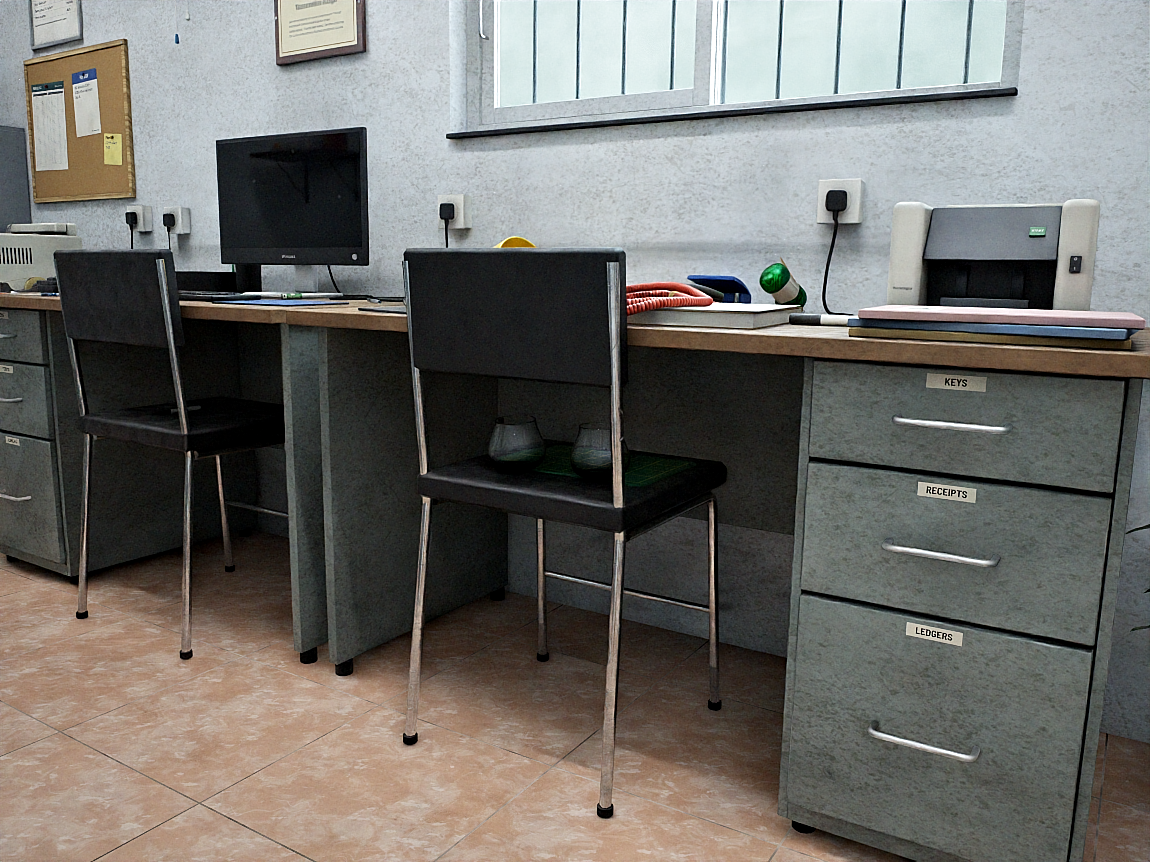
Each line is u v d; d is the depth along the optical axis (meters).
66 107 3.136
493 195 2.247
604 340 1.305
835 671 1.268
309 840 1.336
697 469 1.610
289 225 2.383
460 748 1.603
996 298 1.412
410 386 1.962
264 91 2.623
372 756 1.572
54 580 2.416
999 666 1.150
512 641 2.071
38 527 2.378
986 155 1.656
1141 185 1.536
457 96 2.301
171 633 2.082
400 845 1.329
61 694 1.775
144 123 2.937
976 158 1.666
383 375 1.889
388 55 2.363
